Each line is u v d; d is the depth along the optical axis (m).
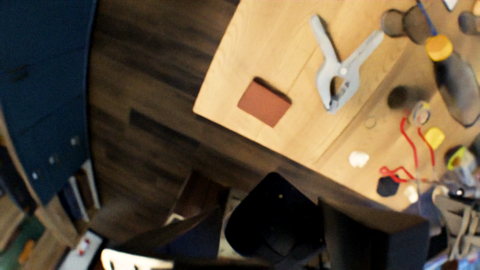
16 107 0.547
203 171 1.596
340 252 0.079
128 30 0.981
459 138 0.317
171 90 1.208
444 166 0.375
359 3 0.227
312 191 1.588
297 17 0.261
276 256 0.095
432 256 1.756
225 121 0.388
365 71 0.291
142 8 0.898
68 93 0.971
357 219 0.065
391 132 0.350
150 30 0.982
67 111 1.033
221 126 1.324
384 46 0.258
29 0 0.334
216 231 0.111
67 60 0.824
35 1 0.371
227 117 0.382
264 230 0.100
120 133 1.478
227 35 0.292
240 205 0.131
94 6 0.836
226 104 0.366
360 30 0.253
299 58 0.300
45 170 0.949
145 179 1.780
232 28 0.284
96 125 1.465
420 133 0.311
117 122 1.414
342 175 0.433
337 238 0.084
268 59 0.308
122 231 2.780
